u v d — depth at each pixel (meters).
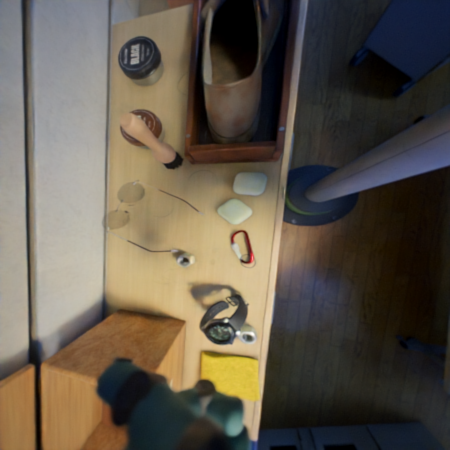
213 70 0.187
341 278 0.919
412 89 0.797
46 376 0.173
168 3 0.283
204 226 0.242
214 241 0.240
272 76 0.196
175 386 0.233
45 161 0.187
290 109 0.207
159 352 0.194
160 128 0.226
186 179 0.243
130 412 0.052
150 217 0.260
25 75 0.172
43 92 0.180
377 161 0.370
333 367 0.960
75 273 0.234
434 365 0.853
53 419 0.184
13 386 0.155
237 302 0.233
